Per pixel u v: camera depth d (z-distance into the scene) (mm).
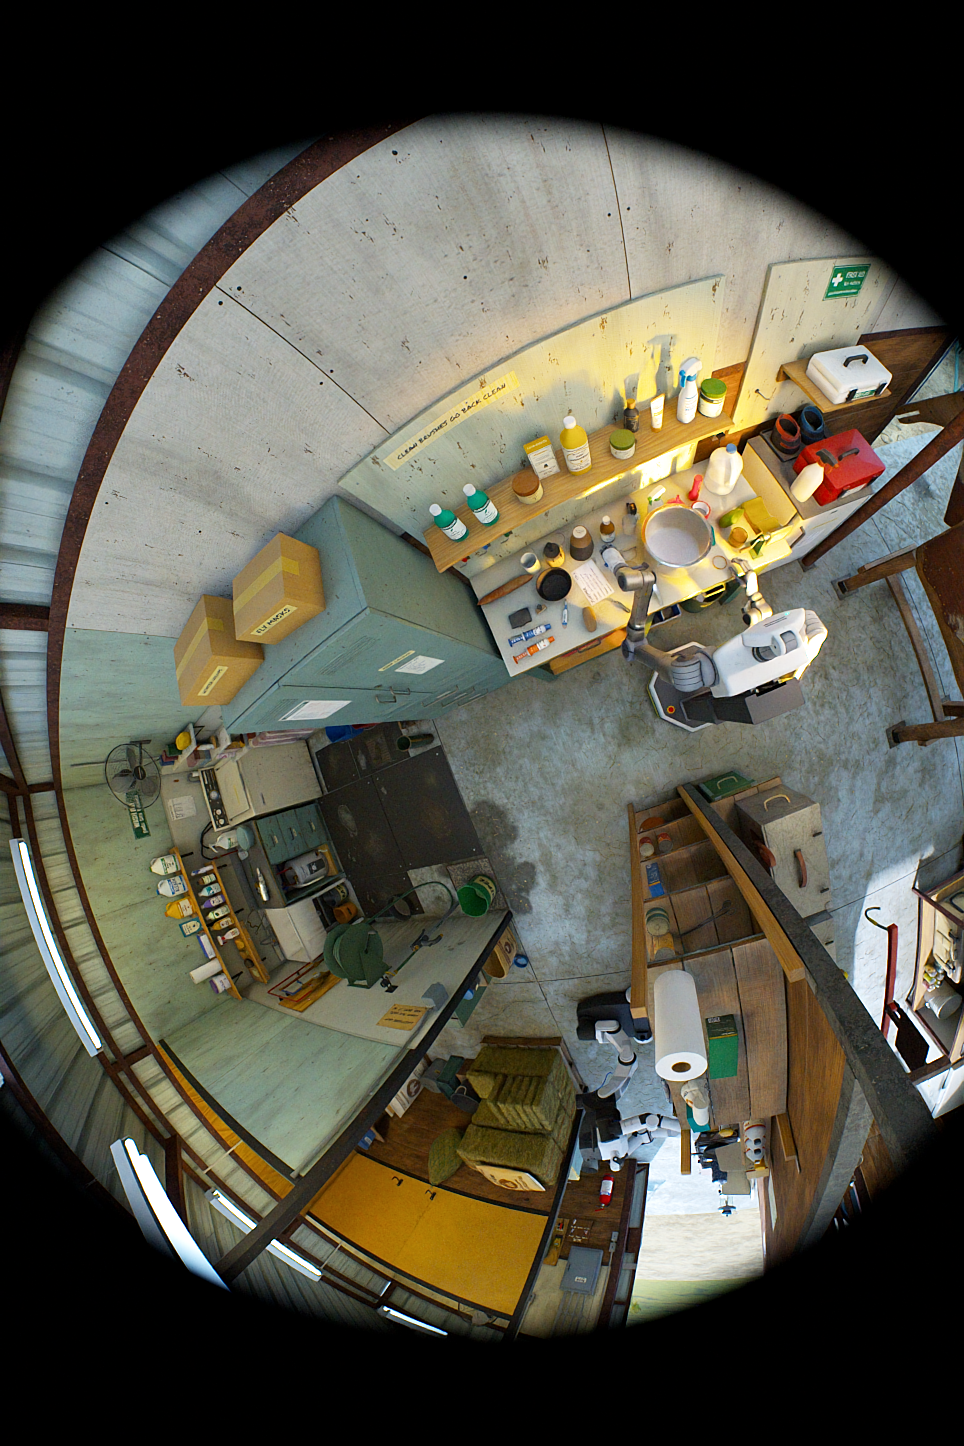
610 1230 1354
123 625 867
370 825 3262
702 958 694
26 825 1290
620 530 1391
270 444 618
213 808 2821
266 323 336
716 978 676
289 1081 1144
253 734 2373
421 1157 1980
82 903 1478
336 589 878
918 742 1224
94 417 311
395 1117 2585
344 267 288
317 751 3524
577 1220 1593
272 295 287
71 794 1686
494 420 793
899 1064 153
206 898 2459
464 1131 2268
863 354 363
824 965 417
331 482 832
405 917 3127
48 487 350
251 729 1264
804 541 1251
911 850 1359
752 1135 638
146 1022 1459
